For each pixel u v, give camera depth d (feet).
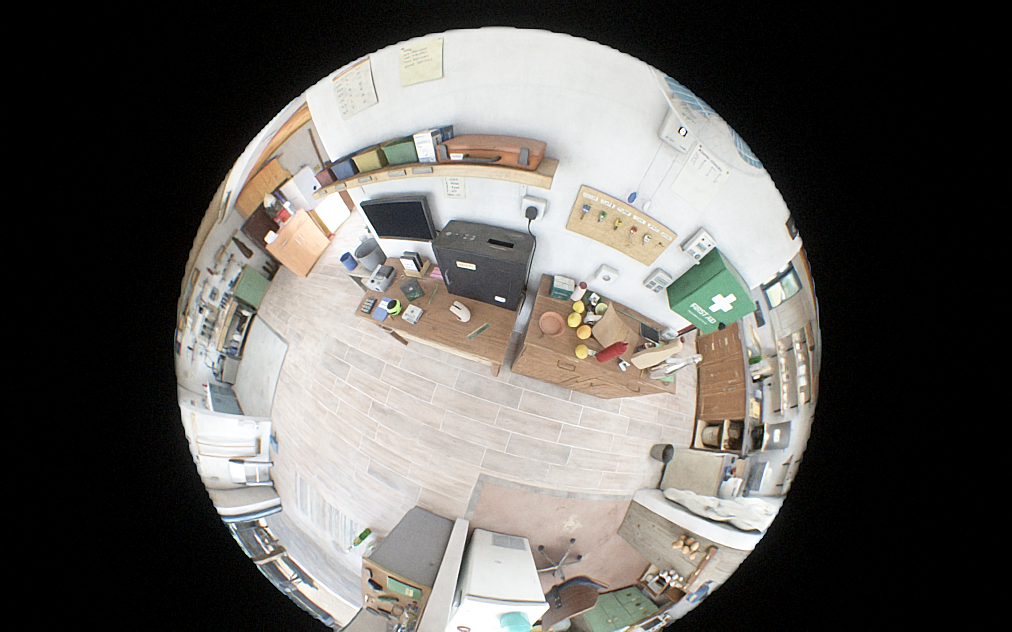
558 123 0.784
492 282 2.587
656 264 1.794
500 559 2.732
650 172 0.844
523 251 2.097
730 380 3.476
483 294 2.984
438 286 3.376
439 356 5.474
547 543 3.810
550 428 4.965
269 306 6.018
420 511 3.913
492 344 3.074
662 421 4.965
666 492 3.094
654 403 5.164
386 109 0.620
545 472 4.586
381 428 4.775
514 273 2.259
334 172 1.019
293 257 5.100
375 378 5.206
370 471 4.328
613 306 2.836
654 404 5.153
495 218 2.162
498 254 2.069
